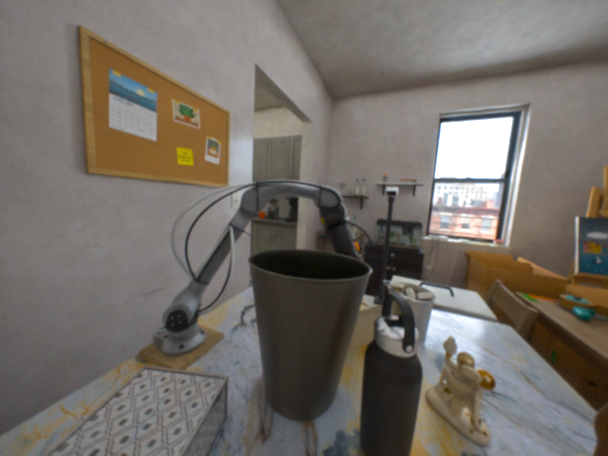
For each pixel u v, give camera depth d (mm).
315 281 334
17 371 581
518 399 457
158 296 924
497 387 485
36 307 602
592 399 1149
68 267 655
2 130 524
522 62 2011
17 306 571
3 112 523
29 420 362
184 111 942
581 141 1995
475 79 2274
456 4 1478
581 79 1964
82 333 700
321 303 343
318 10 1586
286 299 350
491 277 1300
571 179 2042
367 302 867
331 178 3005
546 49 1835
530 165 2152
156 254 899
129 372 468
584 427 405
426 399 444
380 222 2409
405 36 1783
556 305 1023
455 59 2022
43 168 590
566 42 1749
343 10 1575
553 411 434
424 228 2582
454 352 413
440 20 1612
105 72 684
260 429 368
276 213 2866
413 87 2512
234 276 1374
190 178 1002
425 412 416
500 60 2001
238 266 1401
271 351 382
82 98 643
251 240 2915
